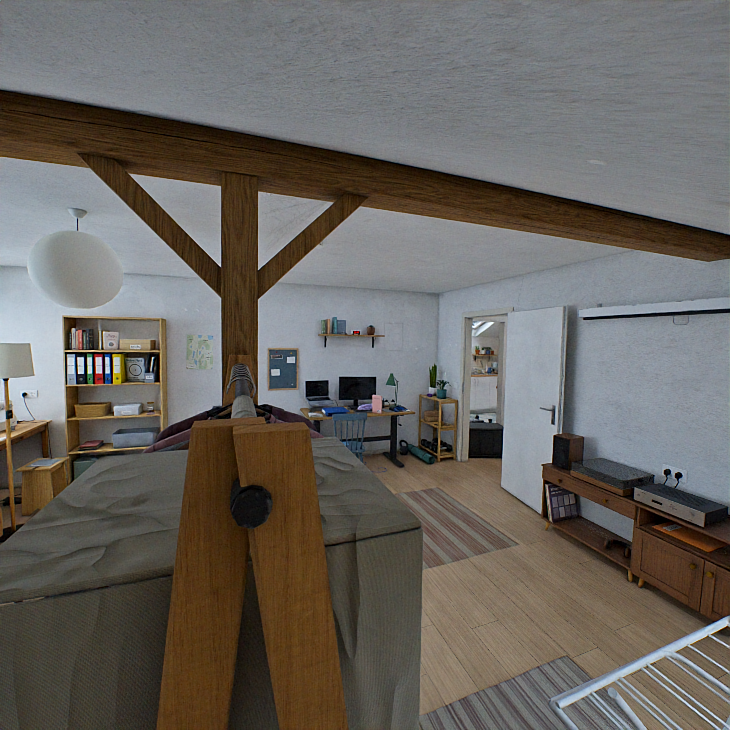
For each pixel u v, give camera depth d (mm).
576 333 3220
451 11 154
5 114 964
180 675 218
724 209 750
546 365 3355
